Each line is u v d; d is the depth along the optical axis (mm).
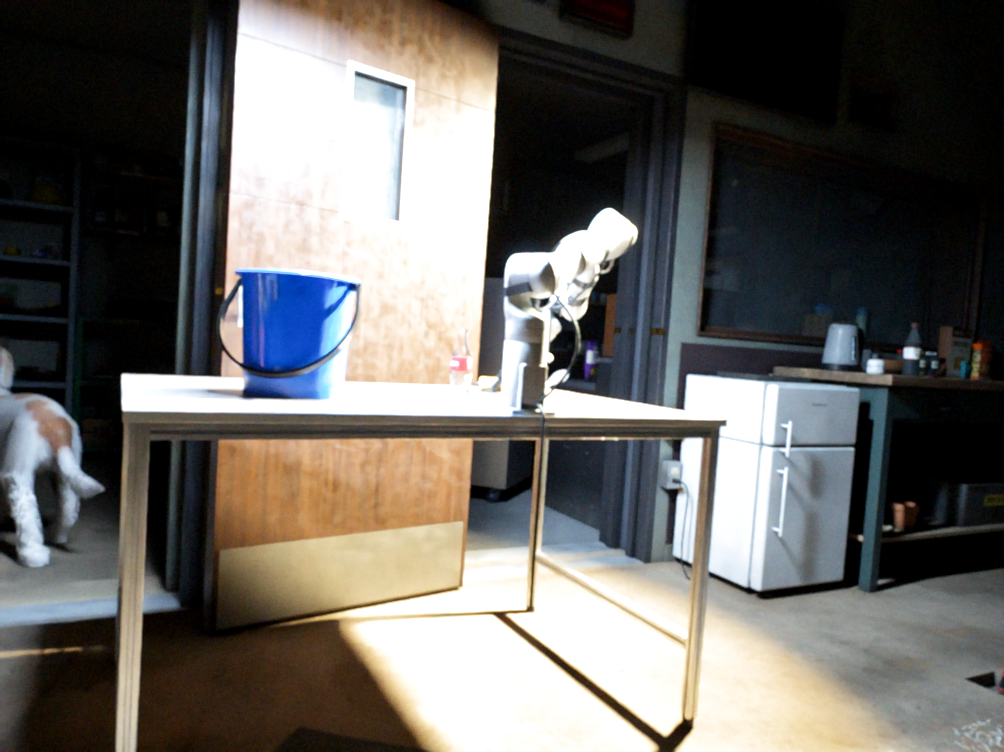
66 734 1585
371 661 2041
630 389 3343
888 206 4715
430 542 2572
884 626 2589
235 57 2050
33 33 4597
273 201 2136
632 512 3220
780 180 5460
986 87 3997
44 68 4672
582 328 7133
